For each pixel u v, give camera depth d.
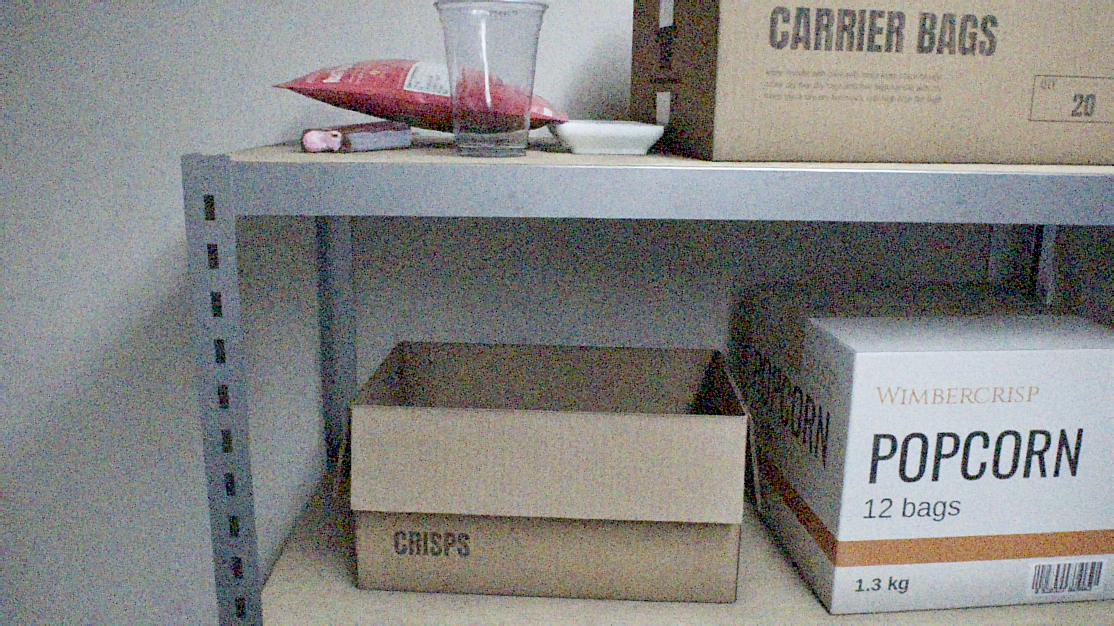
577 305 1.180
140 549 1.248
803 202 0.701
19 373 1.186
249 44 1.097
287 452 1.219
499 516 0.861
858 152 0.743
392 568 0.879
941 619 0.846
